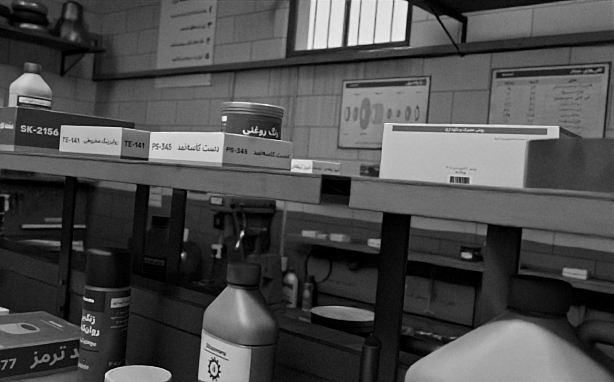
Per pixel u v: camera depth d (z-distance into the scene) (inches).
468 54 134.37
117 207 217.64
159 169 28.57
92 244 226.94
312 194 22.63
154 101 206.40
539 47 124.37
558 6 122.44
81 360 35.88
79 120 41.53
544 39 121.93
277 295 147.01
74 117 41.29
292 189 23.27
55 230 221.30
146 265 54.43
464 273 131.47
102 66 227.73
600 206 16.30
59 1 217.44
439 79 138.62
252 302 28.45
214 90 187.26
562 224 16.91
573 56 120.18
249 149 30.27
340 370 31.58
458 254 132.23
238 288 28.78
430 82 139.78
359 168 151.63
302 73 164.85
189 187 27.13
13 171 204.55
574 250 118.53
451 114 136.36
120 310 36.03
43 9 198.30
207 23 190.15
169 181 28.06
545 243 122.09
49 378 38.63
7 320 43.71
